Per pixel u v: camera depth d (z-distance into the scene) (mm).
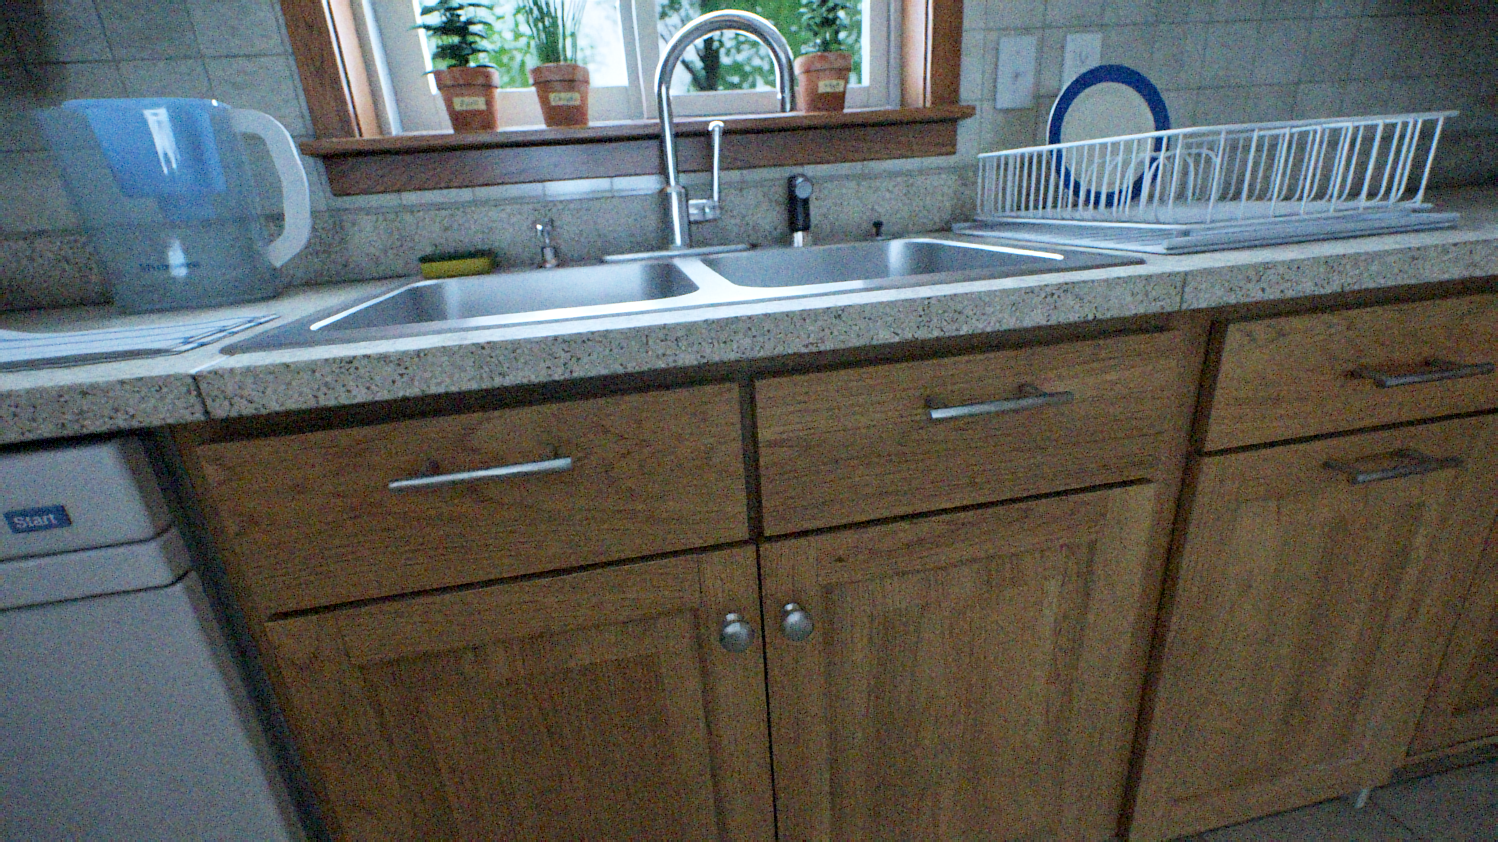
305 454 504
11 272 914
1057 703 760
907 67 1125
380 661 575
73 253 920
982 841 819
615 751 656
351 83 935
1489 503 778
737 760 689
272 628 545
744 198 1066
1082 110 957
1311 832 980
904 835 779
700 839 723
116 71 873
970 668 710
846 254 1007
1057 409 619
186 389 446
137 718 527
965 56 1071
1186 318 637
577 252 1046
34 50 851
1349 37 1185
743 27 842
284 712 595
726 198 1061
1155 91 959
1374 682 859
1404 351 676
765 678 677
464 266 932
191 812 564
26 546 463
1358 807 1011
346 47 934
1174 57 1137
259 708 594
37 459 447
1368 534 758
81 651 501
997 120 1115
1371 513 747
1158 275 559
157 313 778
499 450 531
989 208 1056
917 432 599
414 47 1044
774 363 573
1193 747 834
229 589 561
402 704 597
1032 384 605
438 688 595
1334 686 839
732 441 567
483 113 965
